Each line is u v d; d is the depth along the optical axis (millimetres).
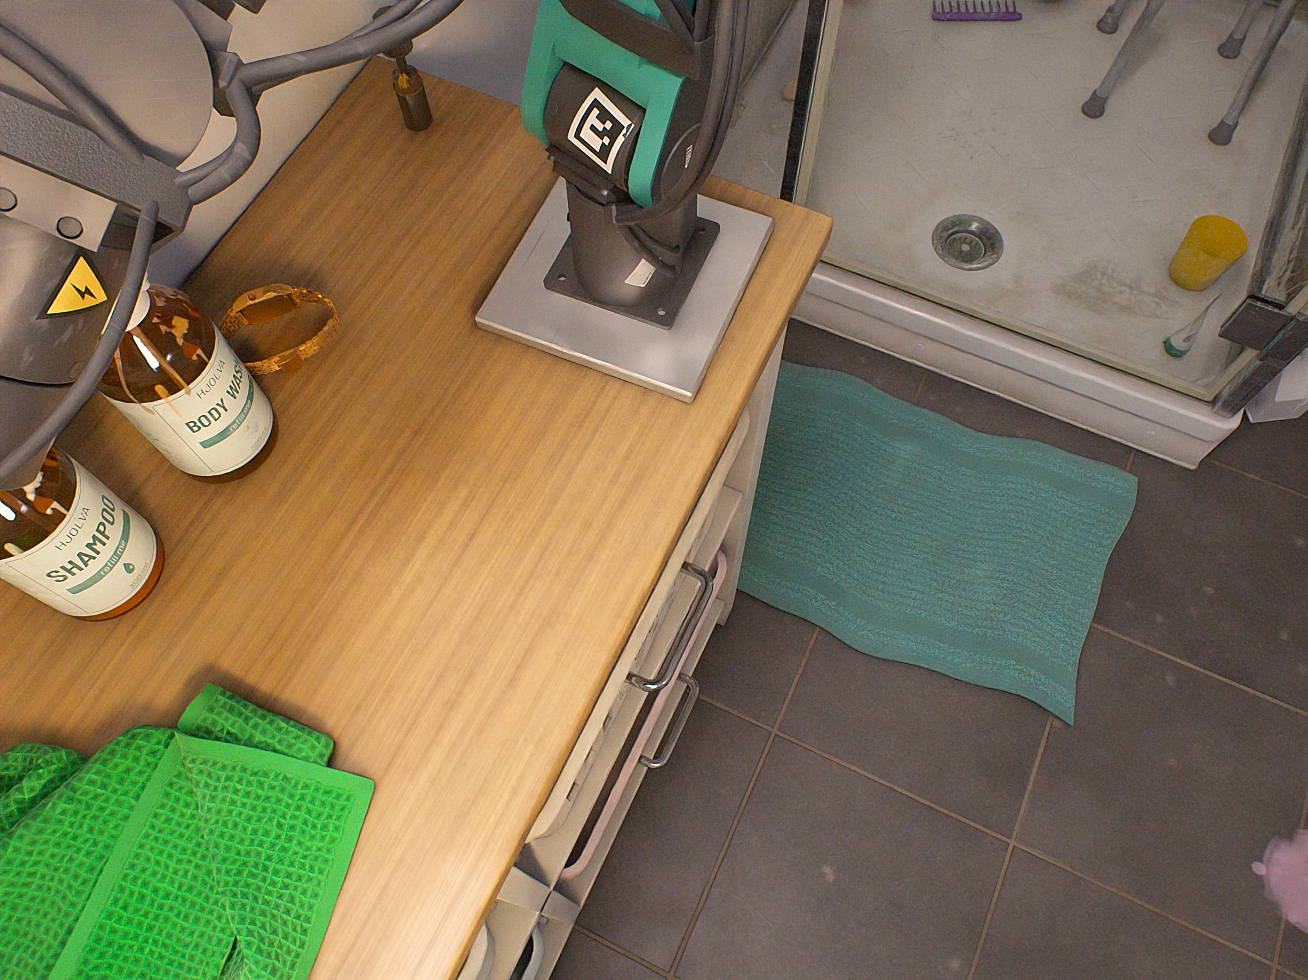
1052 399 1518
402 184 695
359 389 624
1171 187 1623
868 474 1498
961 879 1263
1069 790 1308
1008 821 1292
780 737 1341
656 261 586
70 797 490
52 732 535
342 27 710
